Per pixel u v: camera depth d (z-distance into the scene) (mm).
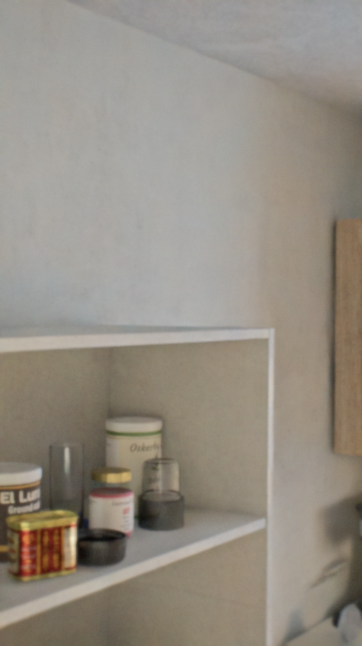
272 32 2037
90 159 1900
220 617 1781
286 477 2591
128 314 2009
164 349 1849
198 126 2212
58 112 1821
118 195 1975
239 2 1837
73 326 1773
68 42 1840
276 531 2551
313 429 2718
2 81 1699
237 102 2351
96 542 1459
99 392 1905
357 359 2734
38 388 1761
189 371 1815
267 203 2480
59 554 1336
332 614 2840
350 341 2744
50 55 1800
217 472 1780
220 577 1780
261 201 2455
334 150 2797
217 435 1779
